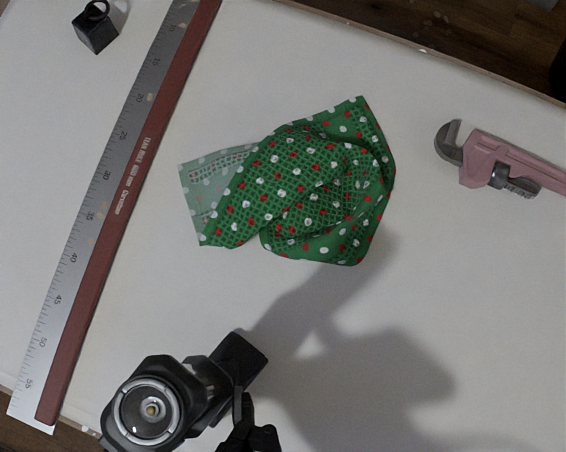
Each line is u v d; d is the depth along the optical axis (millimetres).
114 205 662
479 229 671
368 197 633
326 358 640
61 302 649
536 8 1569
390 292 655
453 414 628
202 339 643
